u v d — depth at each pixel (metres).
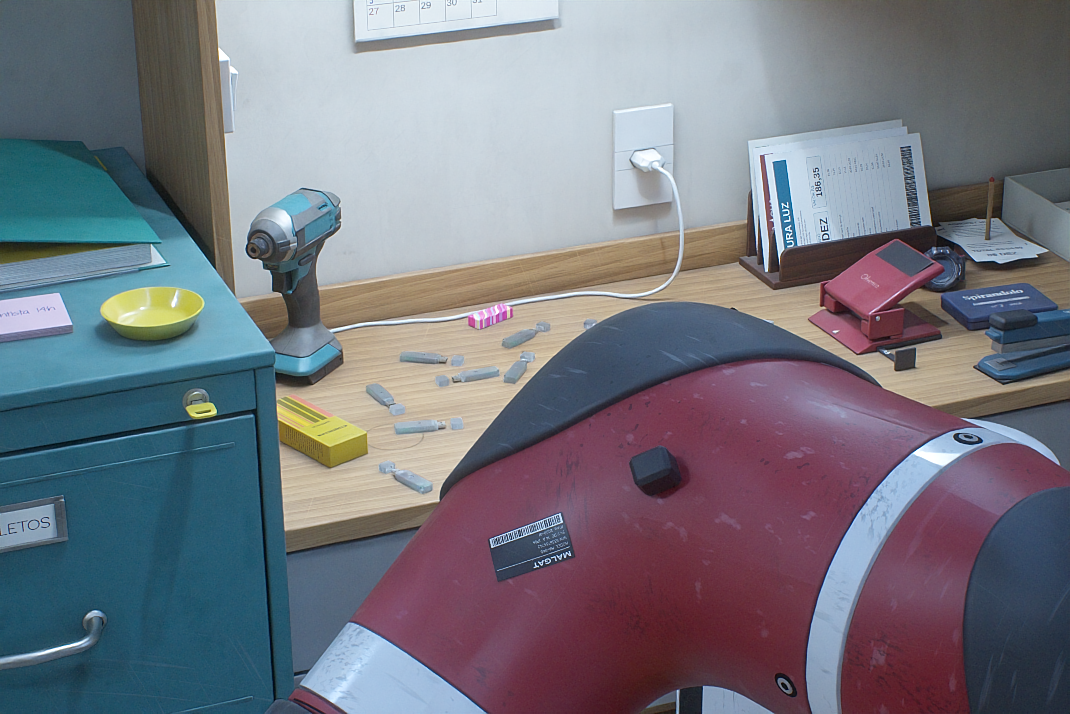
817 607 0.621
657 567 0.663
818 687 0.627
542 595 0.675
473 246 2.614
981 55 2.780
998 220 2.820
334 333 2.557
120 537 1.912
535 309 2.615
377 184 2.539
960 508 0.608
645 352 0.691
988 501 0.608
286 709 0.683
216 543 1.949
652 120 2.630
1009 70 2.804
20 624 1.907
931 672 0.600
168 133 2.282
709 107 2.663
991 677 0.589
